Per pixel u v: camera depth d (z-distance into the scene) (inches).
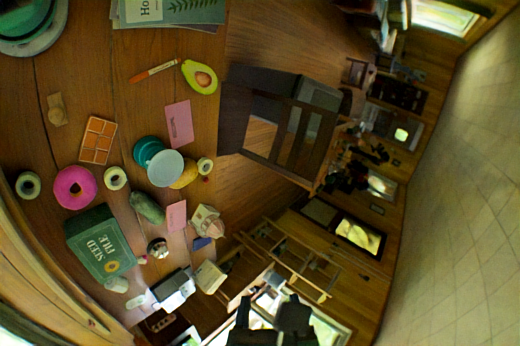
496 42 48.52
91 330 15.11
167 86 16.56
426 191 125.71
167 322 46.16
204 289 32.28
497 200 37.17
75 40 8.45
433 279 56.37
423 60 157.22
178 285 27.13
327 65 101.61
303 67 84.08
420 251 84.84
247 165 85.03
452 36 90.15
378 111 355.27
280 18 58.41
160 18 12.15
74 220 13.07
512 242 24.26
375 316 80.35
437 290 49.11
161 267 26.55
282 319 3.65
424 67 159.53
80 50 9.13
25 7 2.66
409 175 211.12
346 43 108.95
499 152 42.62
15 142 7.53
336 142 71.86
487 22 50.35
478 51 75.18
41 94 8.14
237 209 94.74
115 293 20.53
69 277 12.04
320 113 35.17
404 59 170.98
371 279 101.50
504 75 42.76
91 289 17.07
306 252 116.38
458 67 124.64
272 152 43.26
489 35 56.42
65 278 11.43
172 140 19.76
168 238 25.47
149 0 10.59
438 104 163.36
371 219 152.29
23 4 2.28
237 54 53.75
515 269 19.64
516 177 30.05
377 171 238.66
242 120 43.60
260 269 85.82
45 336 9.48
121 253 16.52
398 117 332.46
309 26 72.56
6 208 6.30
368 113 274.66
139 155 16.14
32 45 5.47
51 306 10.26
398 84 185.70
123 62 12.28
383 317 77.91
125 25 10.42
